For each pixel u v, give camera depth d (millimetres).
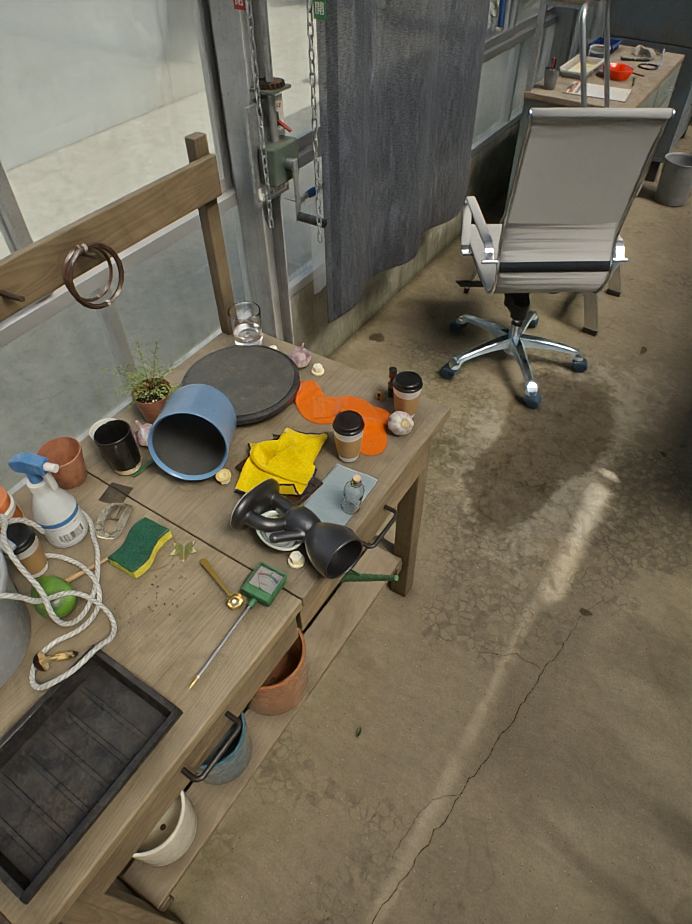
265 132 1707
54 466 1014
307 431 1363
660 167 4318
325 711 1727
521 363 2586
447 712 1721
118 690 964
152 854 1175
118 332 1700
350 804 1562
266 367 1451
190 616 1055
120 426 1251
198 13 1530
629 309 3080
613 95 2799
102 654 971
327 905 1412
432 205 2724
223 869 1464
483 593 1981
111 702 951
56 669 990
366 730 1690
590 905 1402
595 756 1632
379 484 1255
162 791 932
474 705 1733
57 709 943
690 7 3413
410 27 1930
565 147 1822
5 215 1299
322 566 1050
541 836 1504
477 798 1567
